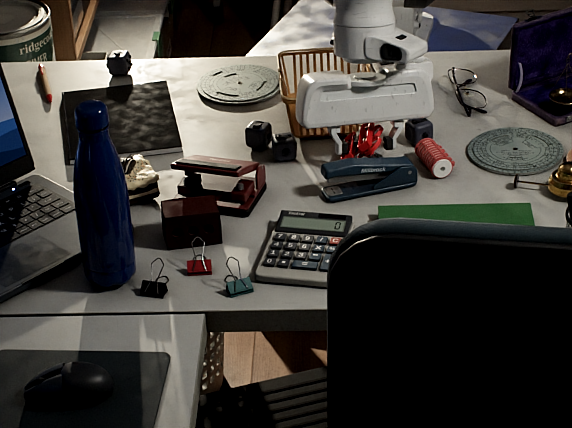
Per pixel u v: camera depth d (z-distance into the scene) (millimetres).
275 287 2109
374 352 1927
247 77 2622
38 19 3062
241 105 2551
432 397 1946
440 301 1869
